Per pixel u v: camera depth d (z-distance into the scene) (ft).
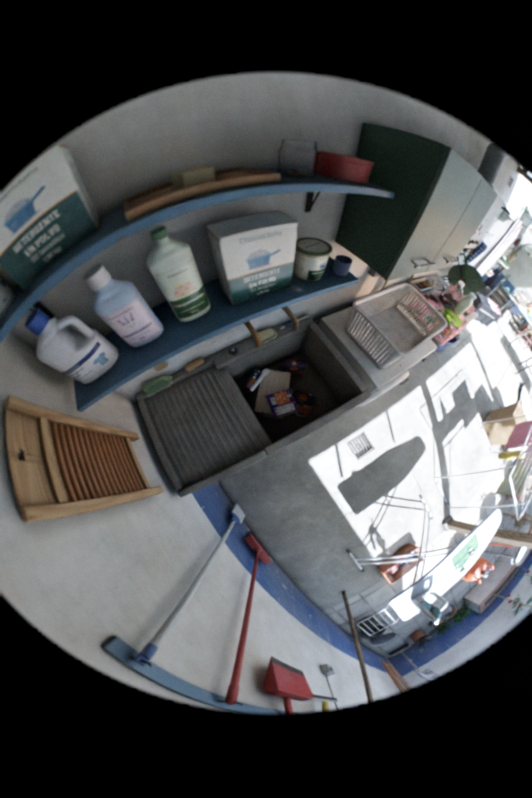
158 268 1.106
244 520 4.861
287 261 1.561
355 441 5.765
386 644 2.451
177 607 0.896
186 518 2.541
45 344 0.921
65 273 0.555
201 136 0.452
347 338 3.445
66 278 0.942
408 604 1.748
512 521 4.039
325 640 2.000
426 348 3.451
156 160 0.522
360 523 4.810
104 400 2.269
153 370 2.799
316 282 1.954
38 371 1.164
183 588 1.315
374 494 5.088
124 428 2.458
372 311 3.458
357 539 4.641
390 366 3.290
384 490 5.117
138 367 1.616
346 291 3.462
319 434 5.662
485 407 5.952
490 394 6.148
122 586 0.771
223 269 1.414
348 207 1.546
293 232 1.270
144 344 1.677
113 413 2.357
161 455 2.735
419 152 0.416
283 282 1.809
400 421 5.788
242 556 3.151
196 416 3.049
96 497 1.165
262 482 5.223
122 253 1.124
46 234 0.371
